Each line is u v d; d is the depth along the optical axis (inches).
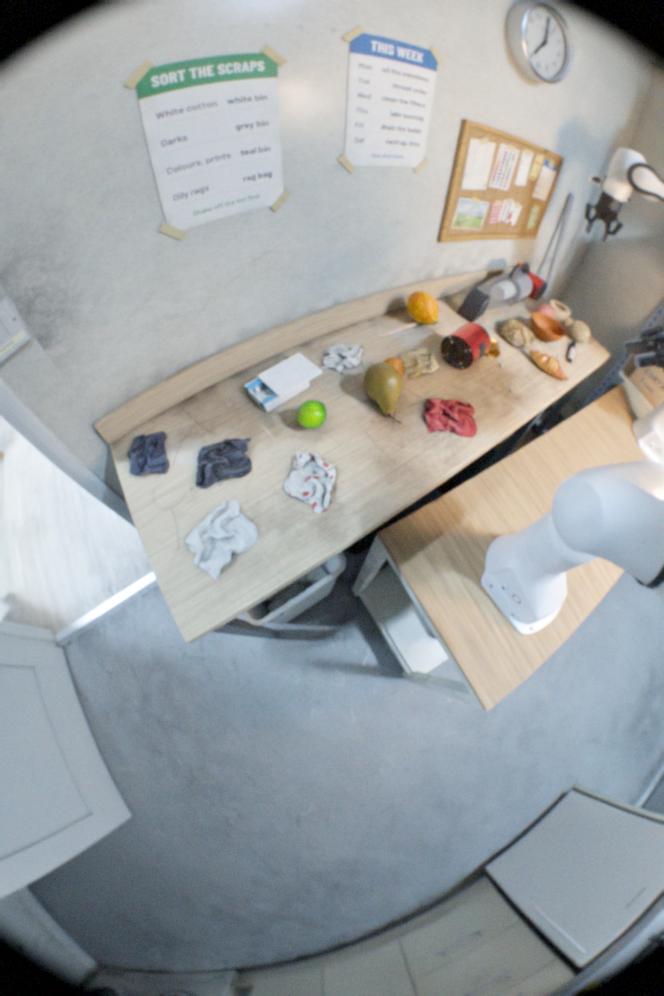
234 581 20.08
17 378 14.54
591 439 31.64
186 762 39.55
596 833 21.26
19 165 4.84
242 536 21.07
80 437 22.17
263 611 42.93
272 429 24.93
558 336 29.60
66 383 17.88
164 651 47.43
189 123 8.73
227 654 48.05
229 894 27.47
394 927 24.21
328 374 27.53
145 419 25.00
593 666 46.40
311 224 19.48
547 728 42.16
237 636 49.37
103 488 27.55
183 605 19.25
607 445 31.47
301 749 42.04
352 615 51.46
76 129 5.35
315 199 17.63
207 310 21.30
